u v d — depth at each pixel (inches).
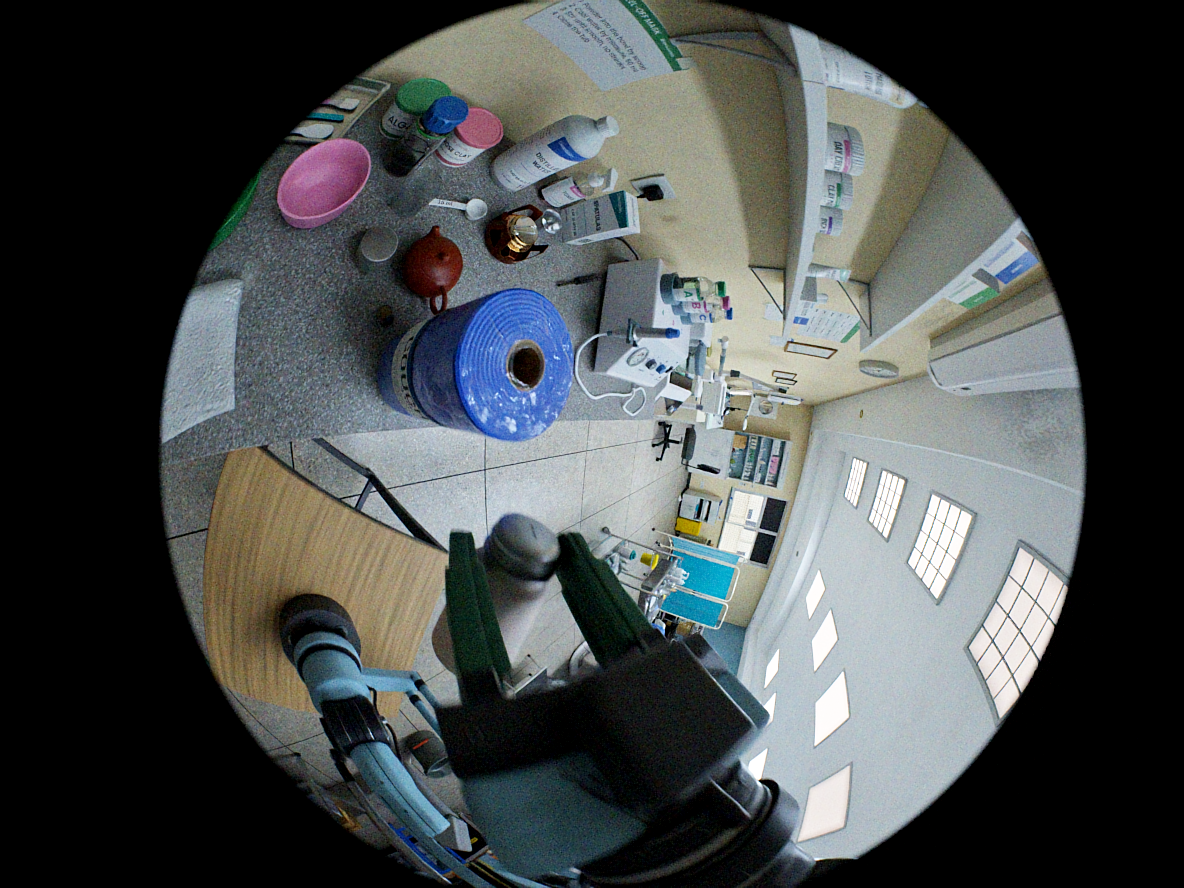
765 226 19.28
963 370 16.63
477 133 6.41
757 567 218.22
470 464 52.50
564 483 83.71
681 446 199.91
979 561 19.77
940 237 5.33
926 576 38.01
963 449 24.10
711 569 173.26
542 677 74.47
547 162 9.89
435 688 44.31
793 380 101.37
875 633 51.85
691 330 33.50
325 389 7.70
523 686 65.65
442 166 7.77
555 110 7.99
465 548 3.89
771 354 70.91
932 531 41.09
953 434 27.62
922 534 45.67
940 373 22.66
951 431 28.35
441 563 17.83
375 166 4.43
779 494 204.16
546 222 16.50
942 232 4.85
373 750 3.45
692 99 6.51
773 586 194.60
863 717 32.93
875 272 18.15
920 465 46.80
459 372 5.93
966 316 12.60
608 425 100.59
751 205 16.76
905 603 43.27
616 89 6.25
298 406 6.50
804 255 13.04
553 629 92.04
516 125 8.92
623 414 35.30
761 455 201.47
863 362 49.23
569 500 87.78
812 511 160.21
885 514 72.05
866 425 78.08
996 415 14.44
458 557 3.68
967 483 25.83
